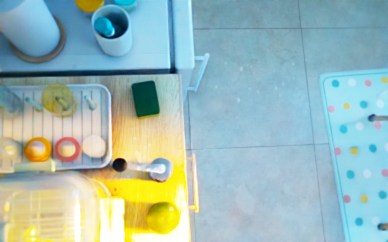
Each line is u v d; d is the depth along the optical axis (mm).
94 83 957
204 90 1872
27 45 869
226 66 1907
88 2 932
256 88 1903
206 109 1855
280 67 1937
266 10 1987
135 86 937
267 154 1848
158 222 845
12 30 790
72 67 959
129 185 921
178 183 935
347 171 1873
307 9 2014
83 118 929
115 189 916
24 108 918
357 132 1916
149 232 907
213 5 1960
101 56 972
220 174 1805
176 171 940
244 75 1909
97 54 972
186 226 918
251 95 1893
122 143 938
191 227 1746
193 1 1952
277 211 1803
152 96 937
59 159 893
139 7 1007
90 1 933
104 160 915
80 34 977
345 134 1907
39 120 917
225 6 1966
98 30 707
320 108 1920
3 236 538
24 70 946
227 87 1887
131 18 999
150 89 939
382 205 1861
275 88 1914
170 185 932
